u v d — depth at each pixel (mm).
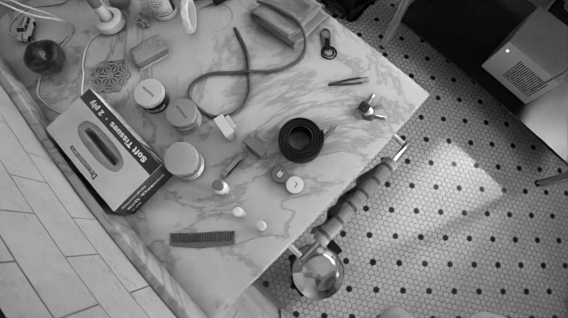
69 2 713
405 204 1416
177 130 603
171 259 540
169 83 642
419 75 1614
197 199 572
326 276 1065
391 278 1320
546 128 1283
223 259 540
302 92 635
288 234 553
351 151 598
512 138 1510
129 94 635
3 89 575
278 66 653
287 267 1338
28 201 370
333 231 658
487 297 1288
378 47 1664
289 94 633
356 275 1326
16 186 372
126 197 498
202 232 551
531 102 1320
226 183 557
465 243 1360
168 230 555
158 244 547
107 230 496
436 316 1270
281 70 650
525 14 1470
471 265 1331
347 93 634
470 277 1315
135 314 376
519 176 1451
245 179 583
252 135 608
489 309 1273
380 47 1657
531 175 1452
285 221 560
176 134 609
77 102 549
